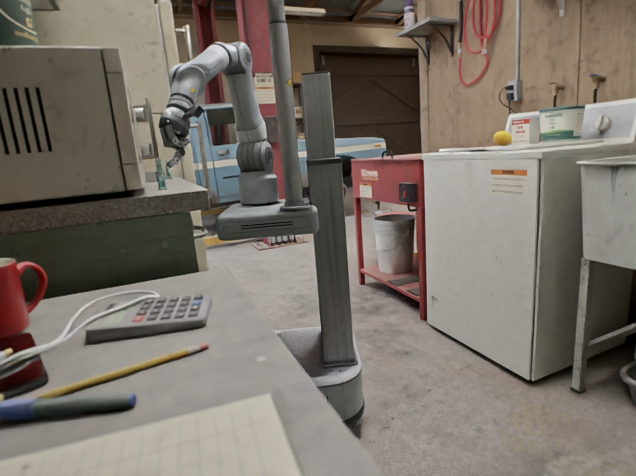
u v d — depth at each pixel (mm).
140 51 1569
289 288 2933
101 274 754
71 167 714
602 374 1590
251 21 3863
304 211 1175
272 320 2389
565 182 1413
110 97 721
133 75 1574
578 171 1431
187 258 813
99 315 514
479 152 1601
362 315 2360
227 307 574
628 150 1527
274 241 4243
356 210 2764
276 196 1326
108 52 706
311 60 8581
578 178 1437
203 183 4772
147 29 1565
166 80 1635
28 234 697
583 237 1361
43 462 277
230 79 1200
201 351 447
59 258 722
